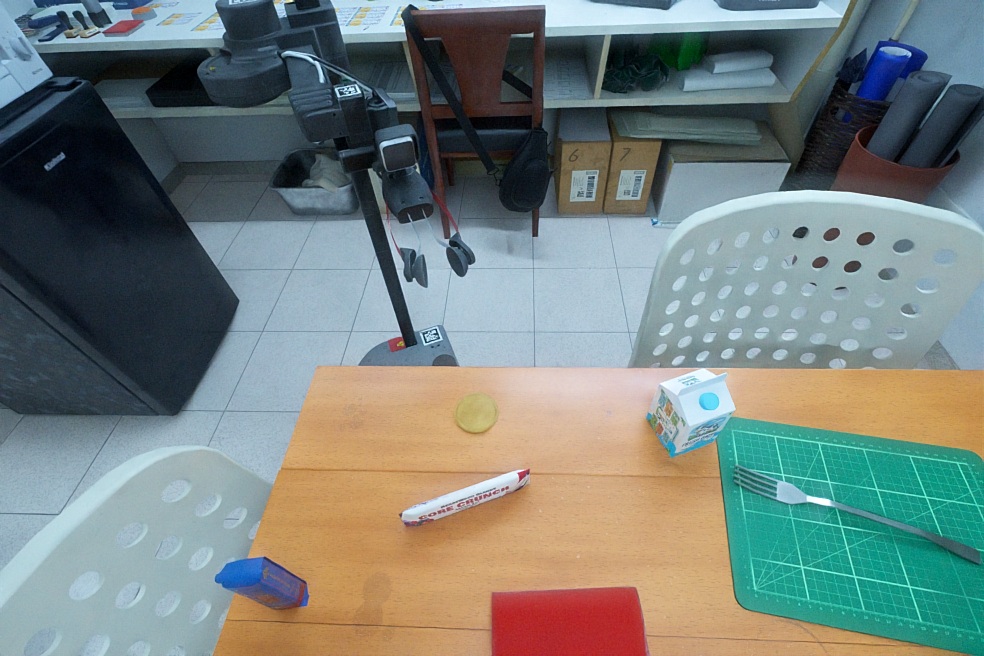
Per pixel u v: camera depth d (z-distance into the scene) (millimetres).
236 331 1721
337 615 474
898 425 584
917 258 712
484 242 1993
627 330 1645
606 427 599
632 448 579
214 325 1601
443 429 607
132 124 2118
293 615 476
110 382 1306
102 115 1185
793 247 755
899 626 446
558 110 2032
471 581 490
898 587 467
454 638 457
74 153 1102
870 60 1574
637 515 526
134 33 1486
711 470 557
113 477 461
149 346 1329
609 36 1390
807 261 767
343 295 1818
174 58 1965
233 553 592
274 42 734
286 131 2253
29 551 418
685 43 1632
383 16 1491
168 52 1993
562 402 626
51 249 1054
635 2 1425
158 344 1360
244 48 724
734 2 1380
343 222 2126
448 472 570
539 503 539
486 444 590
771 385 629
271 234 2090
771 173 1826
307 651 455
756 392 623
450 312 1736
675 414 527
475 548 511
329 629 467
